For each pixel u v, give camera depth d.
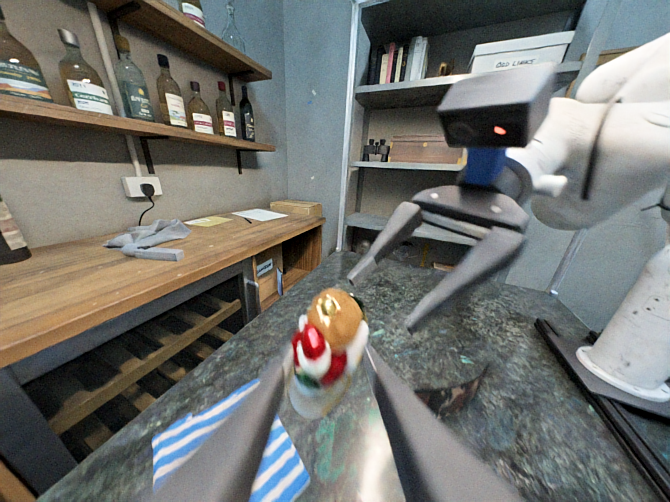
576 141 0.206
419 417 0.080
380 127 1.385
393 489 0.303
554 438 0.373
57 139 0.679
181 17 0.751
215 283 0.678
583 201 0.227
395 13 0.989
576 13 0.920
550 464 0.339
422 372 0.483
